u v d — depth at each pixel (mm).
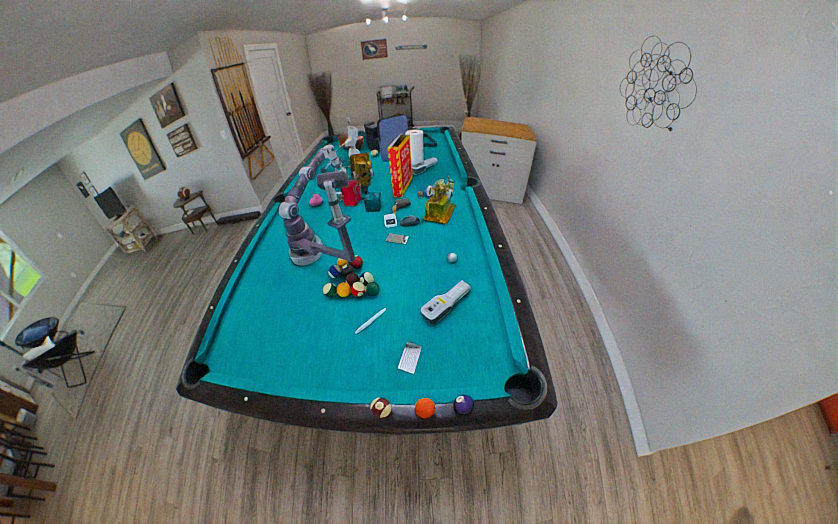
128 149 1638
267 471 1017
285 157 3281
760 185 329
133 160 1776
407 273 1010
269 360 764
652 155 905
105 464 668
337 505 931
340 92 4095
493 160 2336
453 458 1113
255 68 2084
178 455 950
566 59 1399
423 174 1583
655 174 918
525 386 762
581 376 1343
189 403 1227
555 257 2060
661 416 833
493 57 2995
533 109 2235
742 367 418
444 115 4590
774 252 307
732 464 565
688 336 753
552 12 1280
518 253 2107
